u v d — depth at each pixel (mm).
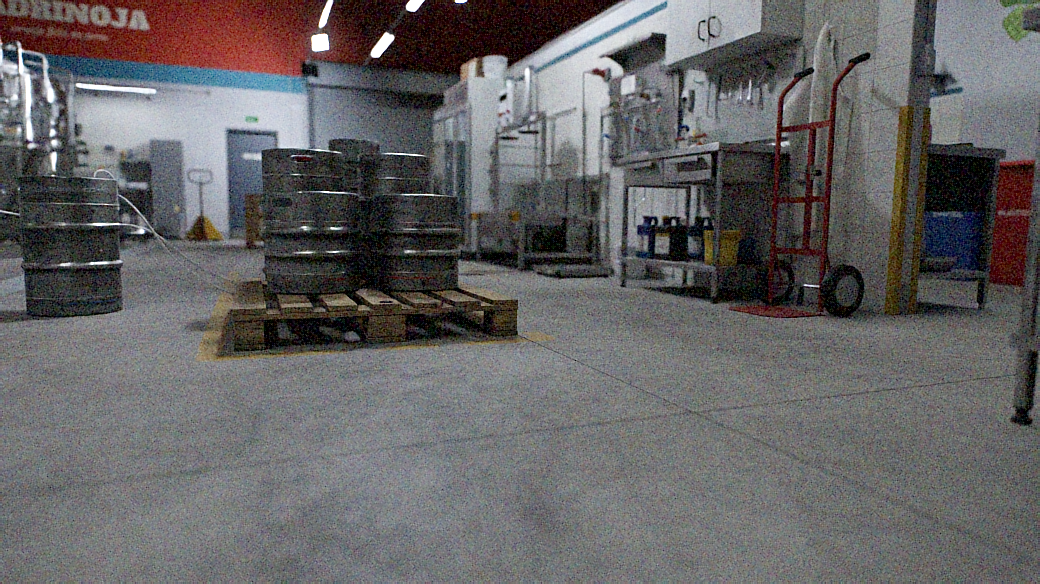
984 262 3521
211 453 1230
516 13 14476
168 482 1093
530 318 2982
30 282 2834
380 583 799
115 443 1277
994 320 3114
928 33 3093
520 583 803
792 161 3639
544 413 1513
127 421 1414
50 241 2800
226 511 989
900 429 1430
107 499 1025
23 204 2803
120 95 11918
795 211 3727
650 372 1941
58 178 2783
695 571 836
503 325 2511
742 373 1944
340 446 1277
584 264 5681
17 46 6803
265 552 869
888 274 3246
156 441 1291
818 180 3564
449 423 1430
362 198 3124
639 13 5225
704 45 4033
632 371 1951
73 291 2849
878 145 3281
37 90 7168
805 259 3734
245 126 12743
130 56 11913
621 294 4019
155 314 2953
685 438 1351
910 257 3244
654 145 5032
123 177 11954
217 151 12606
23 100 6877
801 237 3757
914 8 3086
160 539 900
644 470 1174
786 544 910
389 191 3076
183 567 829
